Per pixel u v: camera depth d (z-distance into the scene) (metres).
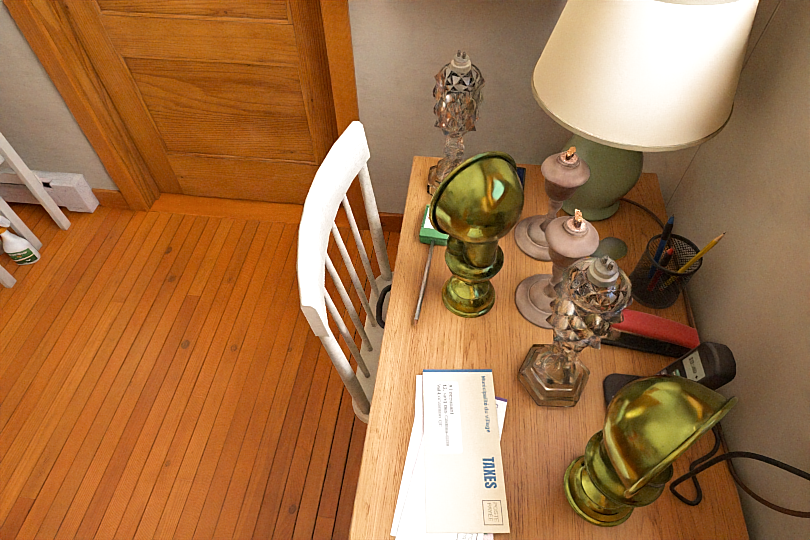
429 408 0.747
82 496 1.396
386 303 1.225
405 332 0.831
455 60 0.814
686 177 0.957
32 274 1.863
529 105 1.470
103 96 1.711
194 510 1.371
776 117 0.700
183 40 1.539
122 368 1.629
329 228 0.894
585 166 0.807
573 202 0.964
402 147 1.648
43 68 1.582
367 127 1.603
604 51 0.674
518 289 0.871
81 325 1.730
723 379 0.607
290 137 1.792
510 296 0.870
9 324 1.735
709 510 0.663
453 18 1.302
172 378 1.605
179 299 1.787
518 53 1.353
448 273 0.902
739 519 0.656
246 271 1.858
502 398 0.756
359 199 1.837
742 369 0.725
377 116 1.566
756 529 0.662
